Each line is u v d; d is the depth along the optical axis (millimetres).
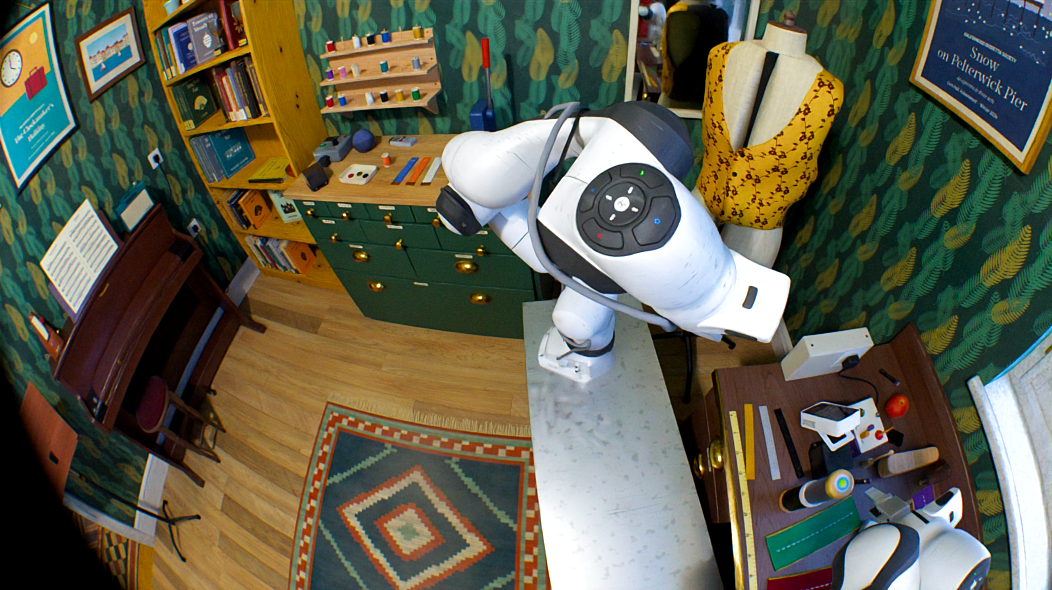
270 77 959
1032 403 299
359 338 1536
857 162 1088
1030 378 335
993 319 454
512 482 1095
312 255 1773
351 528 789
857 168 1088
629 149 310
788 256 1586
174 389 805
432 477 1062
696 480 826
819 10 1026
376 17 1072
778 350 1540
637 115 317
